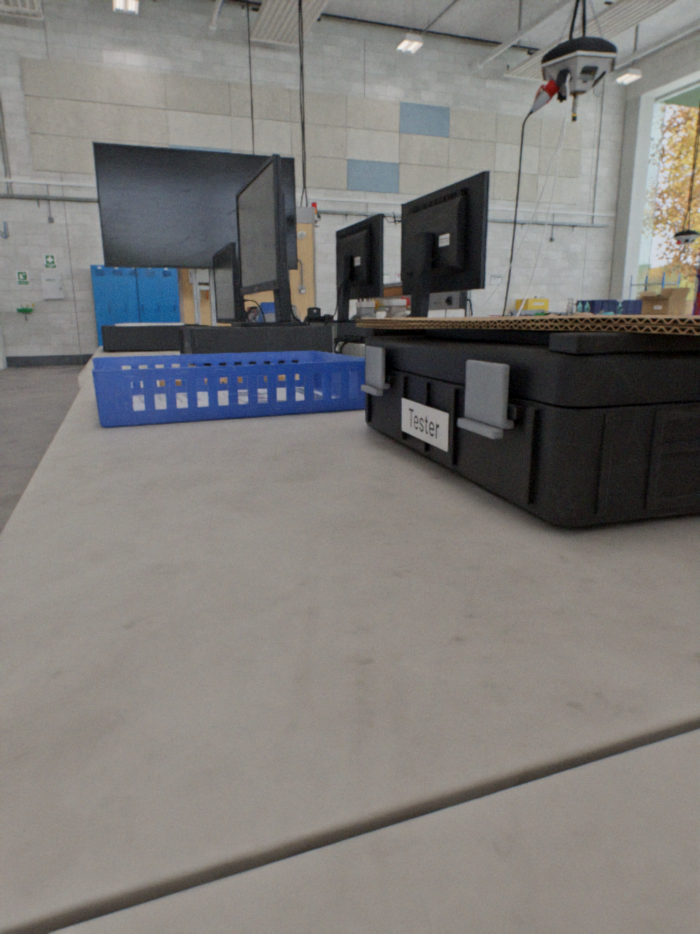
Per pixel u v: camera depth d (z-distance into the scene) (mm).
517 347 378
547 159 14399
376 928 122
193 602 263
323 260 13123
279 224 1466
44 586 280
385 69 12710
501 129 13841
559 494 332
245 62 11778
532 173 14343
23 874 135
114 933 121
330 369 765
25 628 242
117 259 4404
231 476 470
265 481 455
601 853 138
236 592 272
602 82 14500
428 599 263
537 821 147
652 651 221
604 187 15140
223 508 392
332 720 185
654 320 308
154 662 217
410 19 12258
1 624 245
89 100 11007
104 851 140
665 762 166
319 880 132
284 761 168
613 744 176
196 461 521
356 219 13178
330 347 1657
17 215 11035
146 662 217
